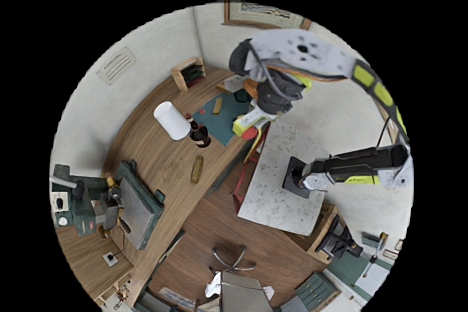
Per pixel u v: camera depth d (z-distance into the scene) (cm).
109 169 34.6
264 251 124.6
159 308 84.9
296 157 38.6
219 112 37.1
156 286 116.4
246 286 63.2
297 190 36.7
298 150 38.8
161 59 18.1
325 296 47.8
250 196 37.8
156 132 37.1
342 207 73.7
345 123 24.2
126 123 31.3
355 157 11.1
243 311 31.7
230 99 38.1
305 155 38.8
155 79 27.5
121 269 23.1
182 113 37.6
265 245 125.0
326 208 75.1
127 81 14.7
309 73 5.1
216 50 25.8
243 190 126.9
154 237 35.6
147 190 34.3
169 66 26.1
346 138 29.6
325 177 20.7
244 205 37.7
